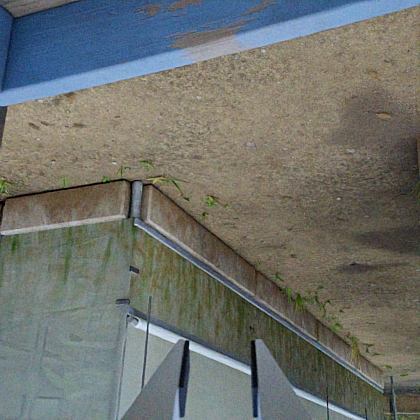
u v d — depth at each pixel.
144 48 0.477
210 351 2.917
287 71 1.888
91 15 0.514
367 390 6.208
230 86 1.978
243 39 0.447
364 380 6.168
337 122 2.149
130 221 2.558
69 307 2.530
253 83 1.951
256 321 3.675
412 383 7.621
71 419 2.344
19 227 2.751
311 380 4.544
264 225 3.053
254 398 0.232
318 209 2.862
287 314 4.129
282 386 0.228
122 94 2.043
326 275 3.778
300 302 4.105
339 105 2.053
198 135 2.267
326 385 4.883
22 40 0.538
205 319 3.023
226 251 3.305
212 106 2.088
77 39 0.511
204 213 2.905
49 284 2.615
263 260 3.562
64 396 2.392
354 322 4.874
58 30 0.524
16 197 2.825
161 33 0.476
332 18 0.424
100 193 2.636
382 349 5.799
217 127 2.209
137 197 2.601
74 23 0.519
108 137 2.307
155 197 2.659
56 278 2.611
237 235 3.198
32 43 0.531
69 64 0.505
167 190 2.716
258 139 2.285
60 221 2.669
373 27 1.709
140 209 2.621
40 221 2.715
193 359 2.858
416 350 5.770
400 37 1.742
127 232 2.544
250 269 3.601
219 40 0.451
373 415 6.312
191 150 2.372
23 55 0.531
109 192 2.618
